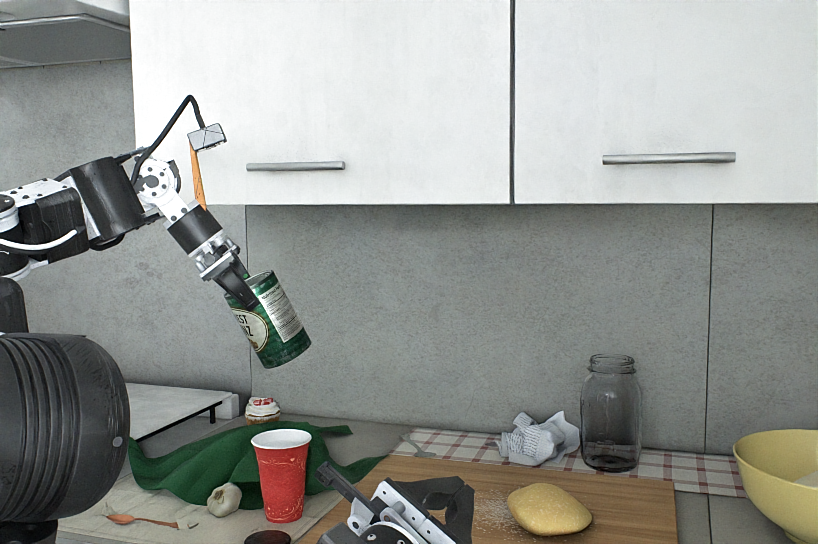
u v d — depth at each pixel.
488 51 1.022
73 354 0.426
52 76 1.661
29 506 0.406
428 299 1.430
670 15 0.945
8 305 0.522
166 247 1.611
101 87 1.622
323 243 1.489
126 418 0.432
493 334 1.397
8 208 0.797
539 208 1.345
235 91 1.152
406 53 1.060
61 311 1.720
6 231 0.800
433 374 1.443
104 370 0.431
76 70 1.638
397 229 1.436
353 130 1.097
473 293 1.401
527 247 1.360
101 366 0.431
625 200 0.985
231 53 1.148
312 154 1.122
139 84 1.206
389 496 0.583
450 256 1.408
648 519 0.999
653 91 0.960
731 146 0.938
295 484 1.029
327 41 1.096
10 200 0.811
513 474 1.161
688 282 1.278
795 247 1.219
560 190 1.011
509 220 1.365
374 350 1.477
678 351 1.294
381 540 0.539
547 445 1.239
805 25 0.898
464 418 1.432
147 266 1.631
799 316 1.228
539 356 1.373
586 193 1.000
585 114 0.990
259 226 1.531
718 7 0.927
